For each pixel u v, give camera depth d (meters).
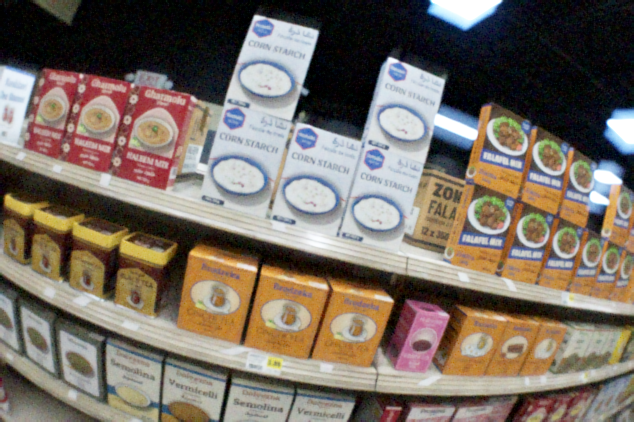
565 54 2.199
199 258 0.537
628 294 0.783
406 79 0.599
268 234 0.574
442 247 0.810
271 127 0.571
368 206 0.618
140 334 0.515
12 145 0.491
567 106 3.224
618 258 0.739
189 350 0.530
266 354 0.559
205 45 3.099
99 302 0.515
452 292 0.864
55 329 0.523
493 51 2.952
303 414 0.601
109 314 0.510
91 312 0.501
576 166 0.668
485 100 5.659
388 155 0.611
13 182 0.775
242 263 0.570
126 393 0.547
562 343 0.705
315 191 0.594
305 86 6.842
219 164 0.568
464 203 0.660
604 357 0.730
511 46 2.658
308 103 7.548
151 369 0.547
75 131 0.523
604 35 2.145
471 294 0.874
